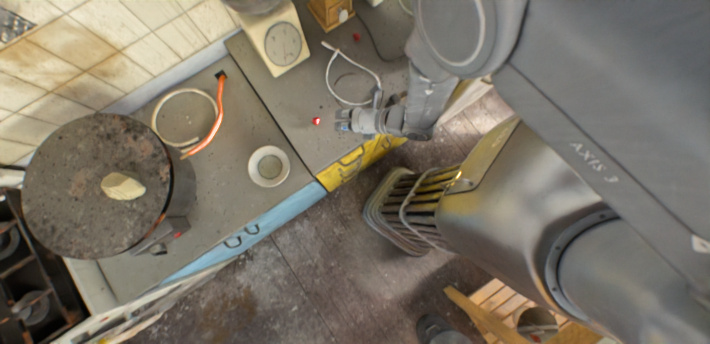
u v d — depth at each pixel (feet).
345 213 4.863
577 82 0.343
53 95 1.853
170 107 2.393
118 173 1.579
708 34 0.262
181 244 2.224
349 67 2.254
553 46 0.340
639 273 0.579
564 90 0.369
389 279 4.695
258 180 2.239
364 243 4.786
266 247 4.785
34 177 1.753
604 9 0.293
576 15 0.307
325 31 2.297
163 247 1.980
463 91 2.777
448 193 1.468
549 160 0.899
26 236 1.986
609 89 0.313
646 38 0.278
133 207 1.719
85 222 1.709
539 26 0.340
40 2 1.402
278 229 4.832
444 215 1.406
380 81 2.234
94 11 1.575
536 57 0.374
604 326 0.671
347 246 4.778
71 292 2.024
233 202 2.269
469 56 0.468
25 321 1.998
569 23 0.314
